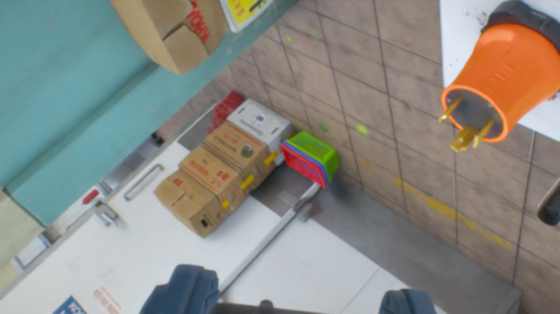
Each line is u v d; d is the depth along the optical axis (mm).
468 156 2192
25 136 1731
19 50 1597
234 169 3136
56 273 3348
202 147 3288
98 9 1709
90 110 1852
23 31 1581
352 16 2075
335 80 2521
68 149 1801
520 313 2882
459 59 466
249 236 3156
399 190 2862
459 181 2374
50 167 1784
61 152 1794
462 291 2756
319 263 3042
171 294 134
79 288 3243
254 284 3068
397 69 2113
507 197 2203
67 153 1805
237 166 3142
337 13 2130
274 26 2561
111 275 3240
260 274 3094
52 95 1732
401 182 2779
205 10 1674
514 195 2158
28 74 1648
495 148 2030
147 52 1805
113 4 1696
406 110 2273
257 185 3276
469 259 2840
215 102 3966
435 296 2775
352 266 2983
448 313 2711
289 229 3214
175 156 3653
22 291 3334
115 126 1889
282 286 3019
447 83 500
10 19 1541
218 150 3247
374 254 2987
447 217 2694
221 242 3180
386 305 151
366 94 2409
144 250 3283
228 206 3177
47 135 1783
